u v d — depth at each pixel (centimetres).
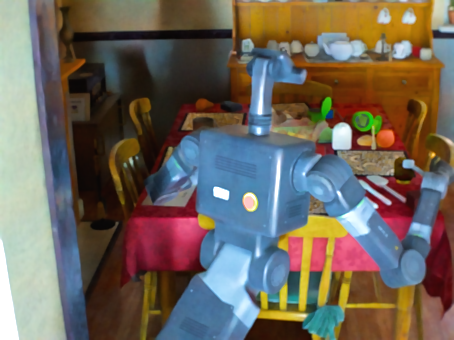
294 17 470.5
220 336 184.6
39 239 105.0
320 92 390.9
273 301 248.7
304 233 222.3
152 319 320.6
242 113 365.5
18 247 95.9
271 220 183.6
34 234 102.7
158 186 230.2
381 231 183.4
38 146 104.7
